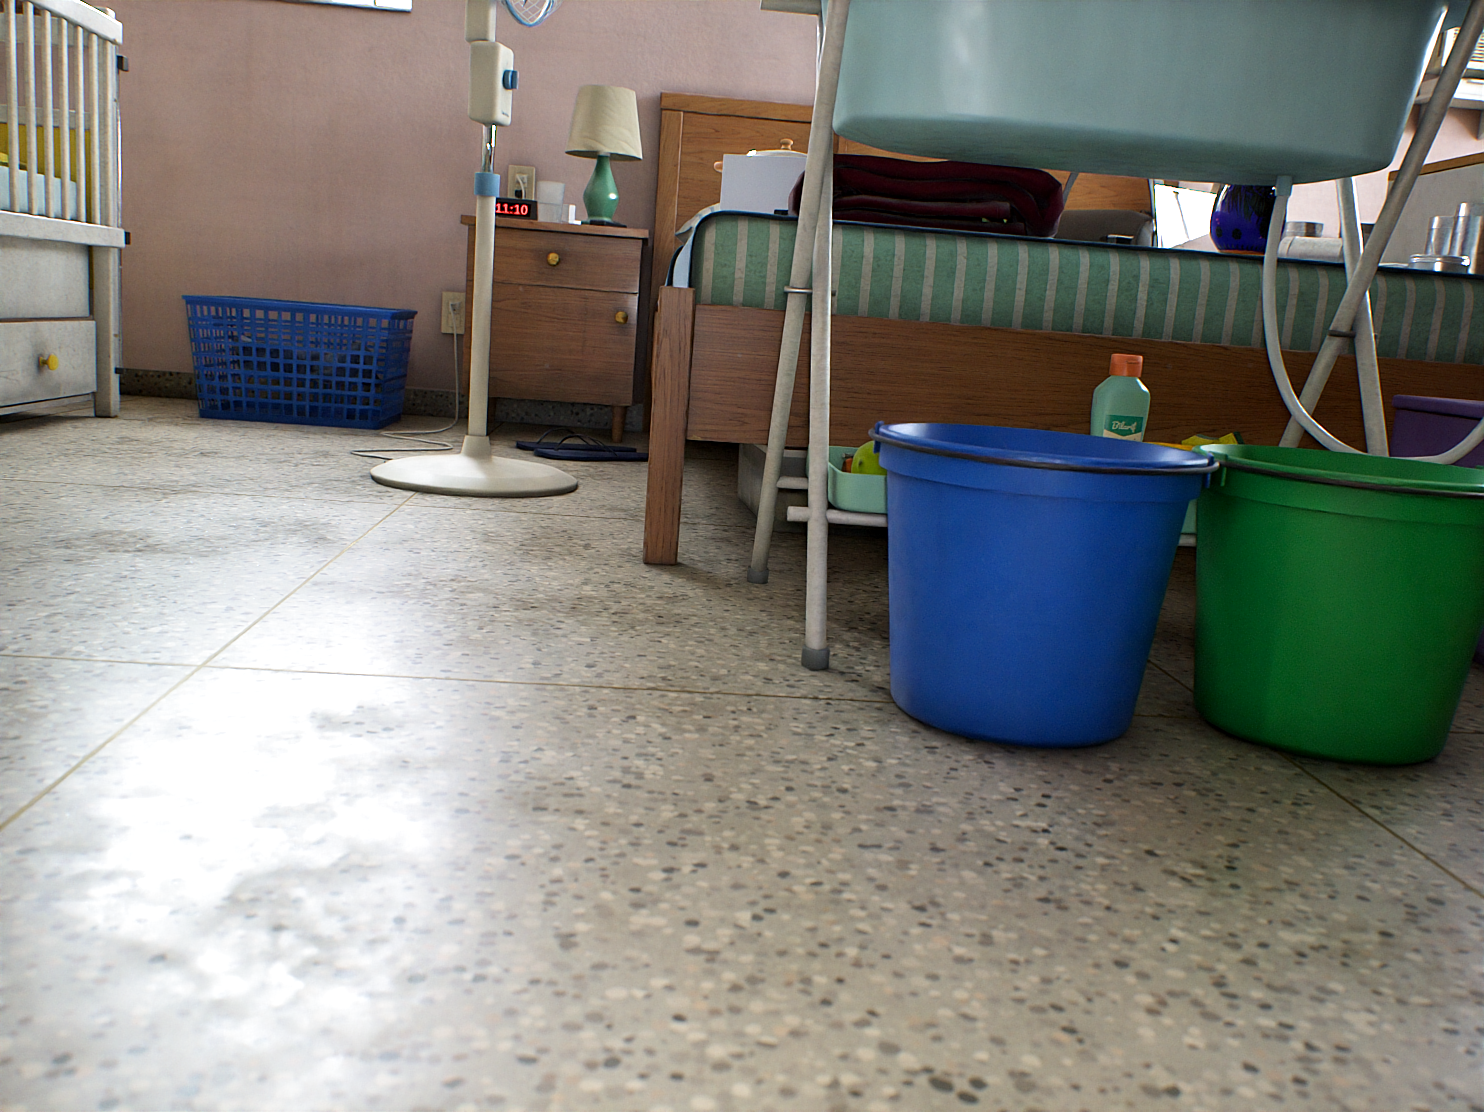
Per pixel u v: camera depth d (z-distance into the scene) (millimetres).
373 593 1541
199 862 804
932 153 1559
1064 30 1320
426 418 3677
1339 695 1156
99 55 2942
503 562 1778
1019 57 1328
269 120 3569
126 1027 624
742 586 1744
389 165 3614
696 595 1667
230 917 738
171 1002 648
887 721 1199
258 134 3574
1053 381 1850
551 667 1290
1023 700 1131
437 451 2945
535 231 3266
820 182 1419
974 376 1841
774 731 1145
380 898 775
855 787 1023
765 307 1839
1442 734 1193
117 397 3115
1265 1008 727
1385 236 1477
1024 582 1102
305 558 1705
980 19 1320
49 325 2802
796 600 1683
